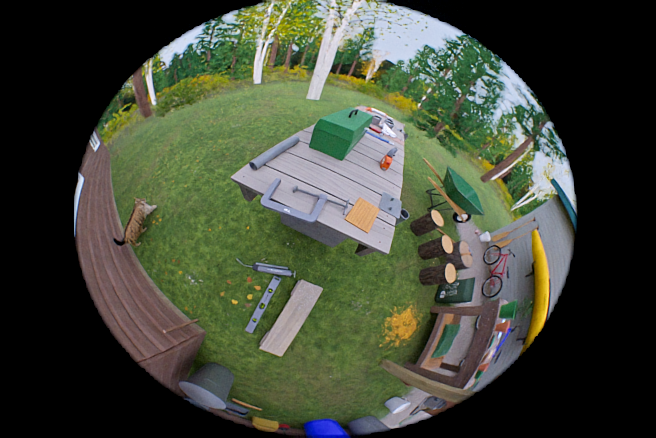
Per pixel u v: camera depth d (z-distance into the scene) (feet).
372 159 2.461
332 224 1.578
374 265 4.186
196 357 1.247
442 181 5.810
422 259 4.728
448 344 2.189
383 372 2.157
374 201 1.910
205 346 1.662
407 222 5.442
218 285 2.820
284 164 1.863
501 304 1.332
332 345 2.670
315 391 1.521
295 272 3.494
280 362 2.074
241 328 2.399
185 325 1.493
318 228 3.350
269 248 3.717
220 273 2.992
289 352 2.331
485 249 6.660
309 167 1.939
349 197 1.831
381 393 1.440
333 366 2.248
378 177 2.213
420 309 3.660
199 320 2.086
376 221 1.748
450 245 3.925
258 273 3.308
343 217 1.657
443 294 3.685
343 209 1.714
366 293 3.680
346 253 4.183
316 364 2.229
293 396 1.242
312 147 2.157
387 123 3.517
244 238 3.658
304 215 1.477
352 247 4.315
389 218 1.829
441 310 3.209
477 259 5.796
